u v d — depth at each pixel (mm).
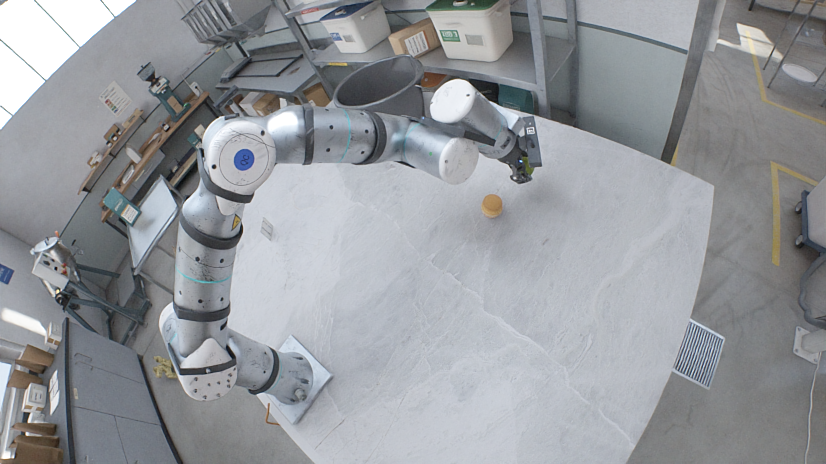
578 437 563
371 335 852
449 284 864
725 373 995
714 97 1822
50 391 1141
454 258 900
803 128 1357
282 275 1057
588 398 603
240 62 2849
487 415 660
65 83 1951
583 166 923
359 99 1237
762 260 1148
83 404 1156
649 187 810
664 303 640
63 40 1794
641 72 1027
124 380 1704
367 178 1170
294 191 1270
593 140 963
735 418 866
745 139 1536
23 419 991
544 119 1075
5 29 1328
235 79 2773
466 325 792
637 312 659
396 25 1694
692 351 1133
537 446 584
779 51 1825
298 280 1024
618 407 564
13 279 1639
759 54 1896
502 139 642
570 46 1112
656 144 1253
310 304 962
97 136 2522
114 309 2062
